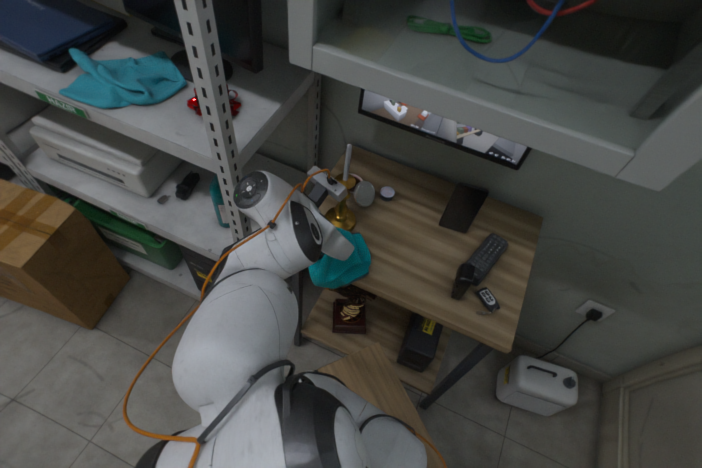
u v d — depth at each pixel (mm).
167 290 1782
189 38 654
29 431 1462
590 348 1559
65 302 1470
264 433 342
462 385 1643
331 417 347
